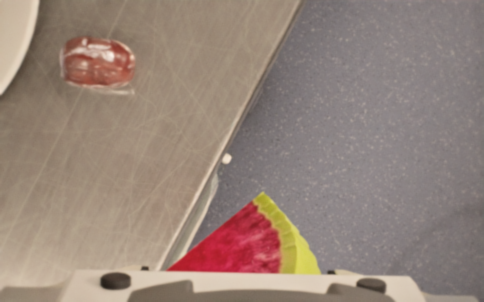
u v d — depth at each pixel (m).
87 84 0.485
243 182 1.404
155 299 0.092
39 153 0.505
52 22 0.505
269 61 0.505
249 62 0.504
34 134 0.505
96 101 0.505
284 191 1.403
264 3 0.504
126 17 0.505
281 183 1.403
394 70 1.403
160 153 0.504
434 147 1.402
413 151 1.402
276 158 1.404
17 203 0.505
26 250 0.505
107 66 0.479
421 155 1.402
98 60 0.479
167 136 0.504
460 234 1.401
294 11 0.505
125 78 0.486
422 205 1.402
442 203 1.402
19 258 0.505
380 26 1.404
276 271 0.228
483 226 1.401
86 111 0.505
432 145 1.402
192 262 0.247
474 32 1.403
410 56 1.403
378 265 1.402
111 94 0.505
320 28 1.404
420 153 1.402
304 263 0.230
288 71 1.404
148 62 0.505
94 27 0.505
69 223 0.504
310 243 1.403
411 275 1.401
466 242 1.401
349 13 1.404
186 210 0.504
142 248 0.504
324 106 1.404
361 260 1.402
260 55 0.504
